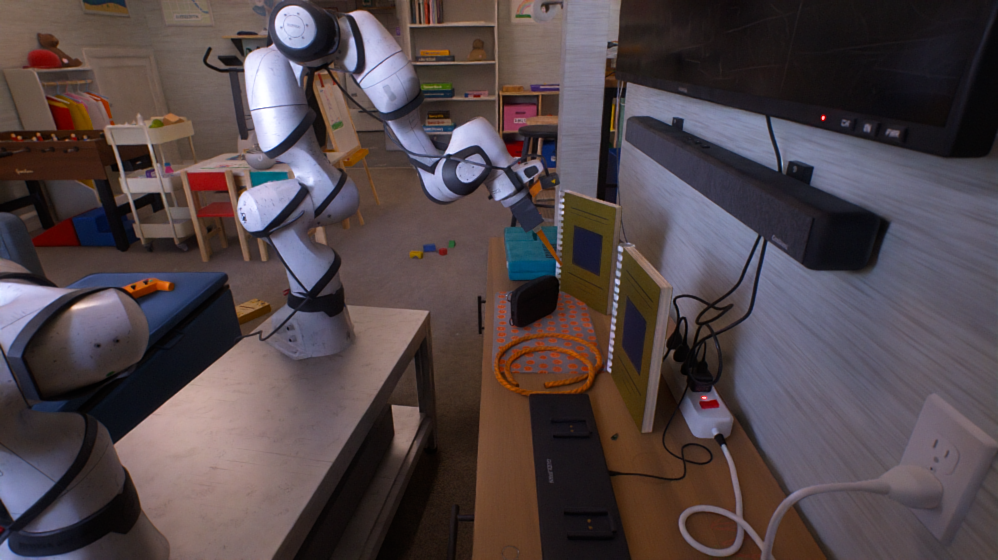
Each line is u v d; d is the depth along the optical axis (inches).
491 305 47.46
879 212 21.03
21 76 135.11
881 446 21.00
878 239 21.10
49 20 149.43
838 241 20.35
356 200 45.22
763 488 27.31
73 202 148.93
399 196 171.33
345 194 44.22
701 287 39.70
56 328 21.47
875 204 21.26
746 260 32.42
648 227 53.80
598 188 108.62
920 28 14.73
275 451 35.76
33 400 21.67
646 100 54.27
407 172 205.51
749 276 32.04
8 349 20.45
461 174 42.71
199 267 116.37
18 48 139.74
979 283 16.66
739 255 33.37
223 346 69.75
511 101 199.12
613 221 41.82
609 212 41.96
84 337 21.96
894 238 20.24
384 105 41.33
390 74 39.86
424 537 50.72
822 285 24.79
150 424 38.58
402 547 49.73
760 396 30.77
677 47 34.81
